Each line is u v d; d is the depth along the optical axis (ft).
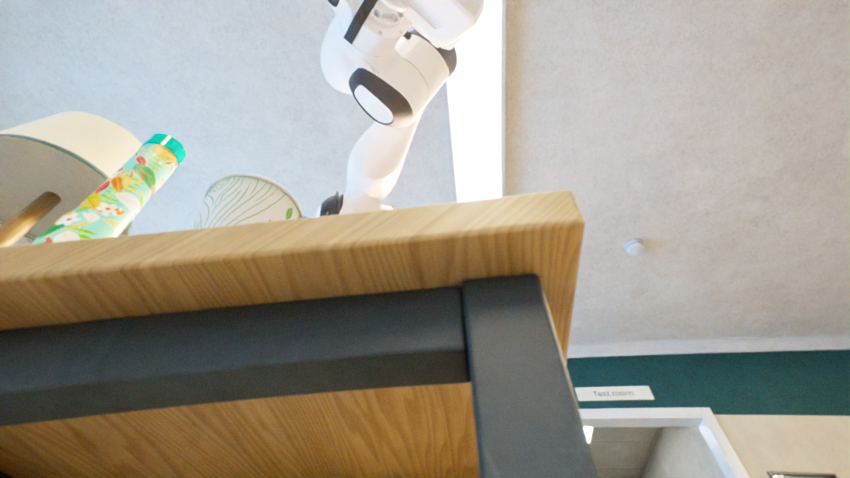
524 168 8.054
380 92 2.102
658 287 10.045
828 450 9.381
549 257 0.705
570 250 0.694
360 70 2.089
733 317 10.636
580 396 10.678
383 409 1.030
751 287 9.975
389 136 2.783
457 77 6.888
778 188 8.310
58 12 6.621
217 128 7.661
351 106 7.331
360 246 0.697
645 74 6.967
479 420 0.551
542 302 0.676
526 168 8.054
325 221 0.751
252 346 0.714
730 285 9.950
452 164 7.889
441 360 0.672
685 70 6.937
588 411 10.368
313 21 6.524
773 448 9.482
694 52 6.774
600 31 6.569
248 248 0.724
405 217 0.727
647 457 15.348
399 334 0.688
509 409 0.556
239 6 6.441
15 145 1.584
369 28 1.867
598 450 15.210
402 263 0.719
